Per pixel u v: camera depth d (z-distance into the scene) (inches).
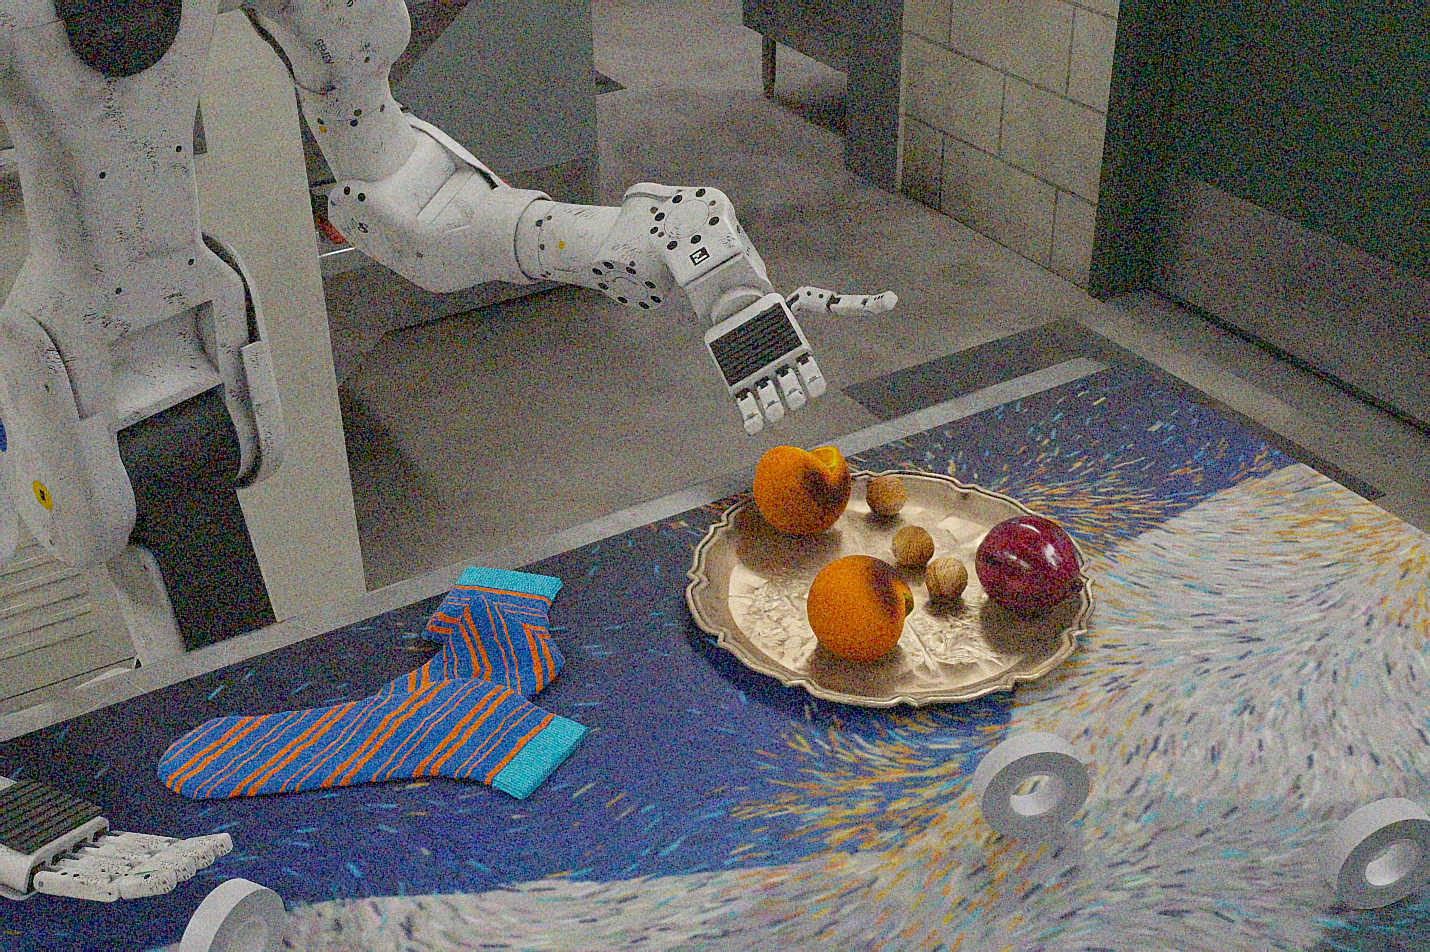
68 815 41.11
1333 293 133.19
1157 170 144.99
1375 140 125.86
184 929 42.07
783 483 54.38
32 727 48.70
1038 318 147.37
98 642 104.22
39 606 101.13
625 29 217.80
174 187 57.96
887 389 136.27
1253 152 136.19
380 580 115.80
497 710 48.11
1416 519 120.13
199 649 51.72
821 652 50.92
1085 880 42.99
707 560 54.17
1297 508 57.23
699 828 44.78
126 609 66.50
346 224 68.00
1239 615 52.25
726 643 50.30
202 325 62.57
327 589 111.27
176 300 60.13
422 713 48.01
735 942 41.43
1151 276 150.16
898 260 157.79
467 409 135.47
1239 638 51.28
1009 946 41.19
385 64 63.36
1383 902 41.99
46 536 63.21
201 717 48.91
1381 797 45.37
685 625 52.25
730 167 177.73
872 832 44.55
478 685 49.03
